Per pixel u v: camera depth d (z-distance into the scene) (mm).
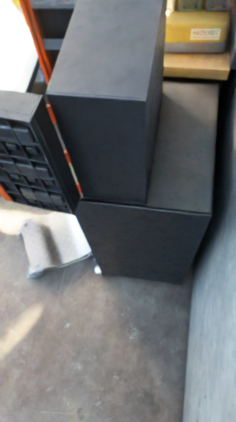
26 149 644
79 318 1635
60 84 576
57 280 1726
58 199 810
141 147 664
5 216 1909
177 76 1082
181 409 1441
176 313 1615
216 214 1156
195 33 1009
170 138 975
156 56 656
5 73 2083
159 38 678
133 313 1628
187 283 1674
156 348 1553
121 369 1525
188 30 1004
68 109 596
